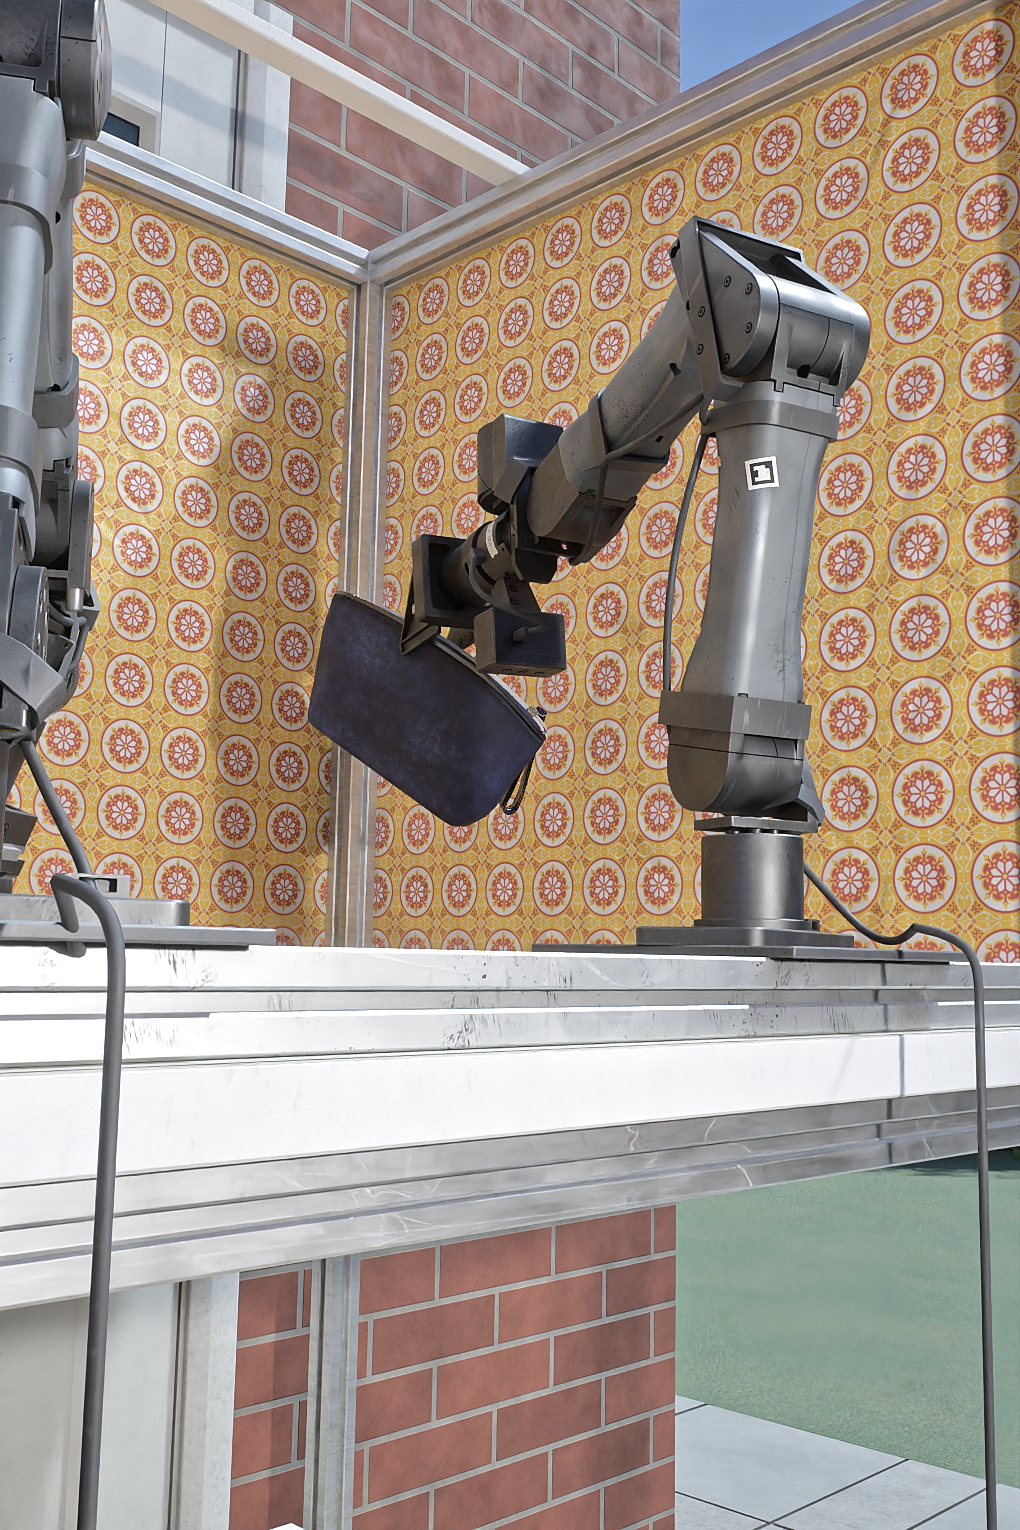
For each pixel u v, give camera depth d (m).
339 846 1.700
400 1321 1.859
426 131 1.518
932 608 1.225
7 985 0.466
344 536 1.750
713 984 0.721
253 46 1.381
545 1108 0.615
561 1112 0.621
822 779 1.283
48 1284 0.465
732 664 0.874
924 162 1.279
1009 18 1.235
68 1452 1.535
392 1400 1.839
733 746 0.869
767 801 0.893
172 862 1.559
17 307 0.576
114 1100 0.411
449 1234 0.585
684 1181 0.690
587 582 1.511
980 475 1.207
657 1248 2.236
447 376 1.708
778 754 0.887
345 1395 1.602
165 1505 1.601
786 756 0.889
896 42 1.296
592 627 1.499
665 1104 0.669
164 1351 1.615
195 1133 0.496
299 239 1.713
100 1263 0.404
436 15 2.103
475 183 2.134
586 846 1.472
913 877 1.210
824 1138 0.788
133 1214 0.498
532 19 2.258
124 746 1.530
